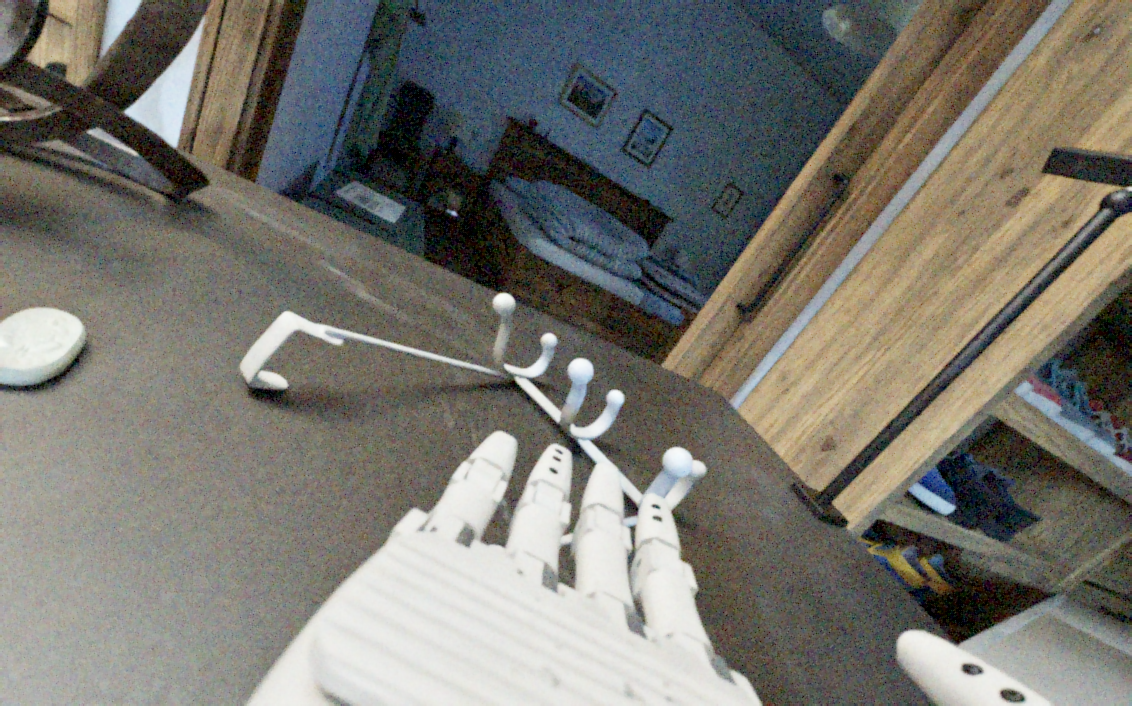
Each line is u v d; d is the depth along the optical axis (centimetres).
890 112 89.8
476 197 451.3
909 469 79.7
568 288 296.2
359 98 205.0
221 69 61.1
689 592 12.8
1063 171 53.6
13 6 26.8
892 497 82.0
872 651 41.6
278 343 28.5
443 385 41.9
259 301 38.1
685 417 69.3
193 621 18.1
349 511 25.8
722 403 87.2
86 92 34.5
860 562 57.3
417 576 6.1
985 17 81.6
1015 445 136.9
